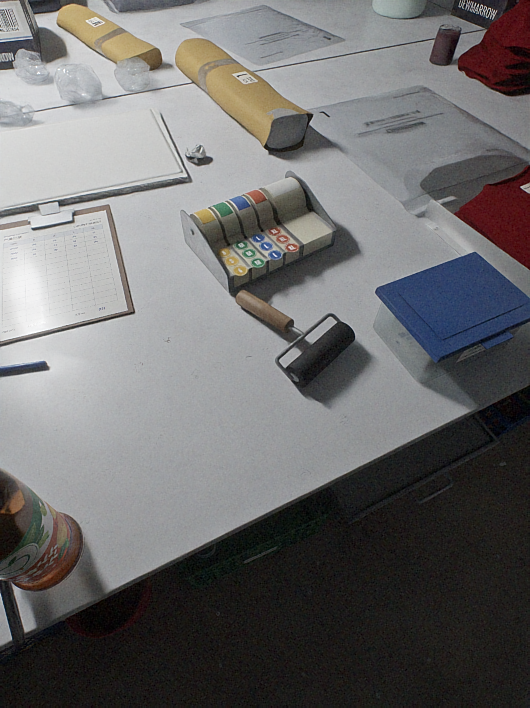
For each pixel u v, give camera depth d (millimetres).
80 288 721
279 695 1097
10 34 1210
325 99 1176
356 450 556
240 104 1005
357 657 1147
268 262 719
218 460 545
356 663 1139
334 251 793
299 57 1356
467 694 1103
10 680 1108
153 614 1200
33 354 642
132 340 660
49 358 638
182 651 1150
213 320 687
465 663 1142
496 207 796
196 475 533
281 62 1329
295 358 643
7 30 1202
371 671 1129
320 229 764
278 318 642
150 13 1595
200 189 908
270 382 617
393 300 597
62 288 720
